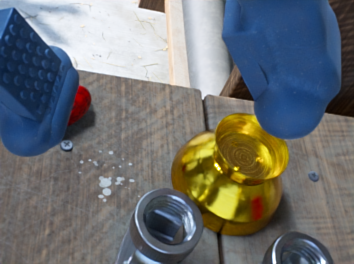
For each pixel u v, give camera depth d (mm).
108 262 316
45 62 168
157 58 1666
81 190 340
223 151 350
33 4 1645
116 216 336
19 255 303
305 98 128
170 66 781
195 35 745
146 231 280
